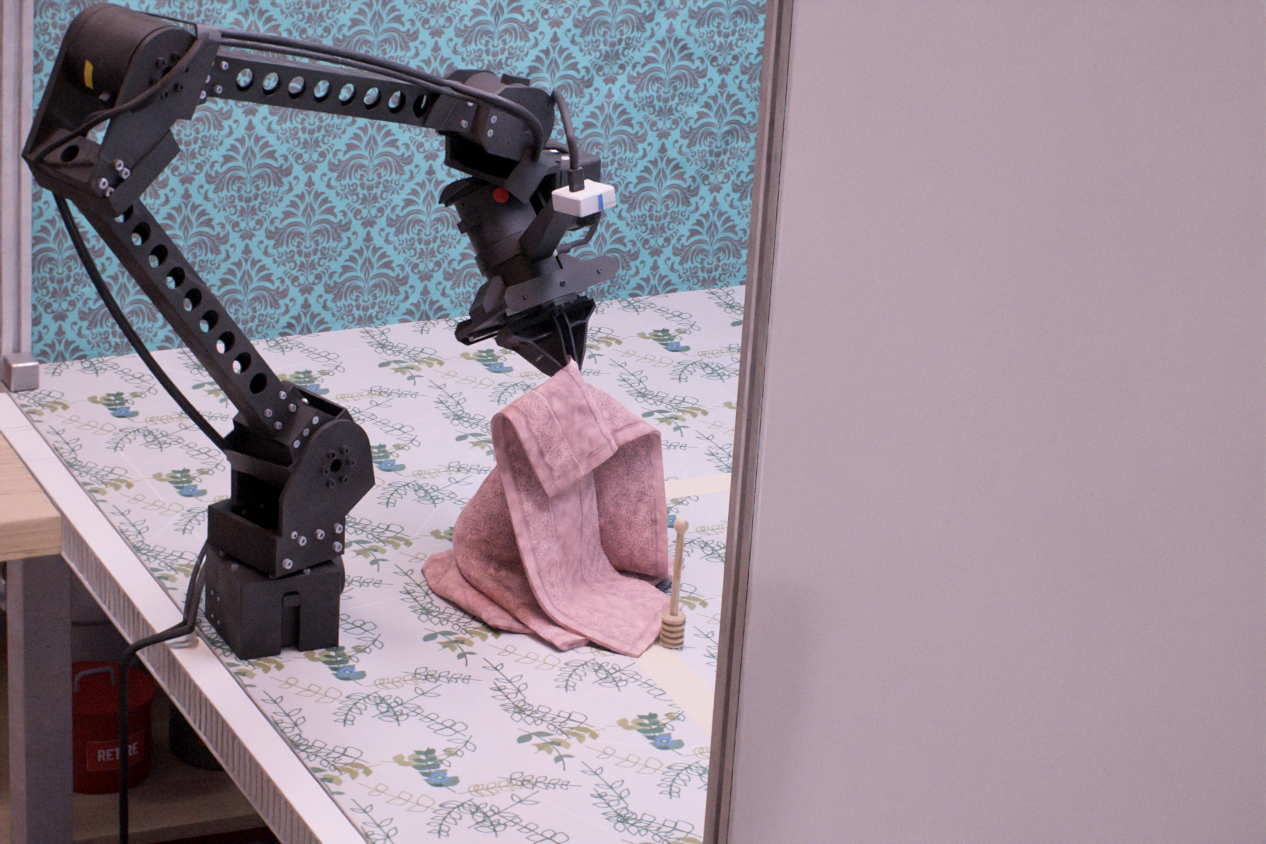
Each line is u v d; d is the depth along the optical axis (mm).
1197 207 2122
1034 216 2074
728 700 2138
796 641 2112
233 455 2937
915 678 2159
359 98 2864
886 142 2014
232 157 3500
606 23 3620
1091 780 2248
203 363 2866
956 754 2194
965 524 2133
